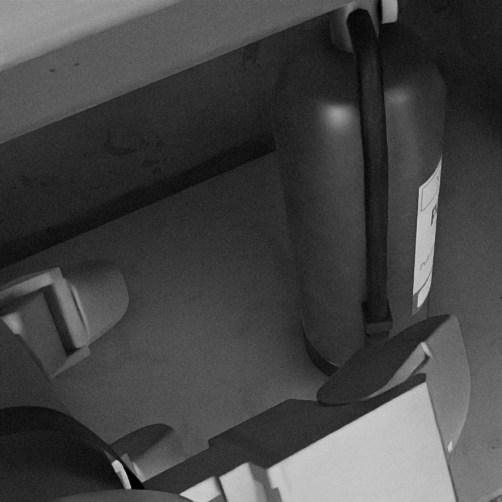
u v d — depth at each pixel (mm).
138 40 100
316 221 598
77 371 840
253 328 846
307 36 543
